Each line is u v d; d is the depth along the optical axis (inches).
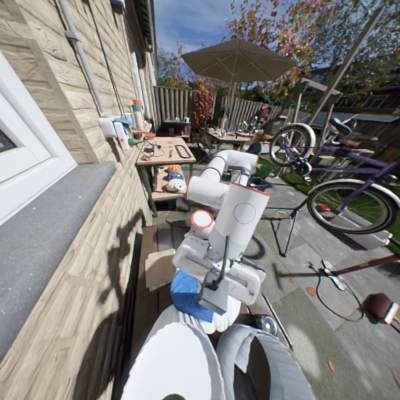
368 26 48.77
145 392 6.52
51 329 7.69
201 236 22.26
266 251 48.54
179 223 30.32
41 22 9.30
